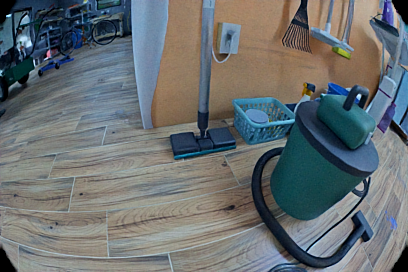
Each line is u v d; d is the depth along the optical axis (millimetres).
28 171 424
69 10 3177
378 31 512
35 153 510
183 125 758
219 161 604
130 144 636
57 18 3069
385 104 444
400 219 281
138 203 445
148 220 407
